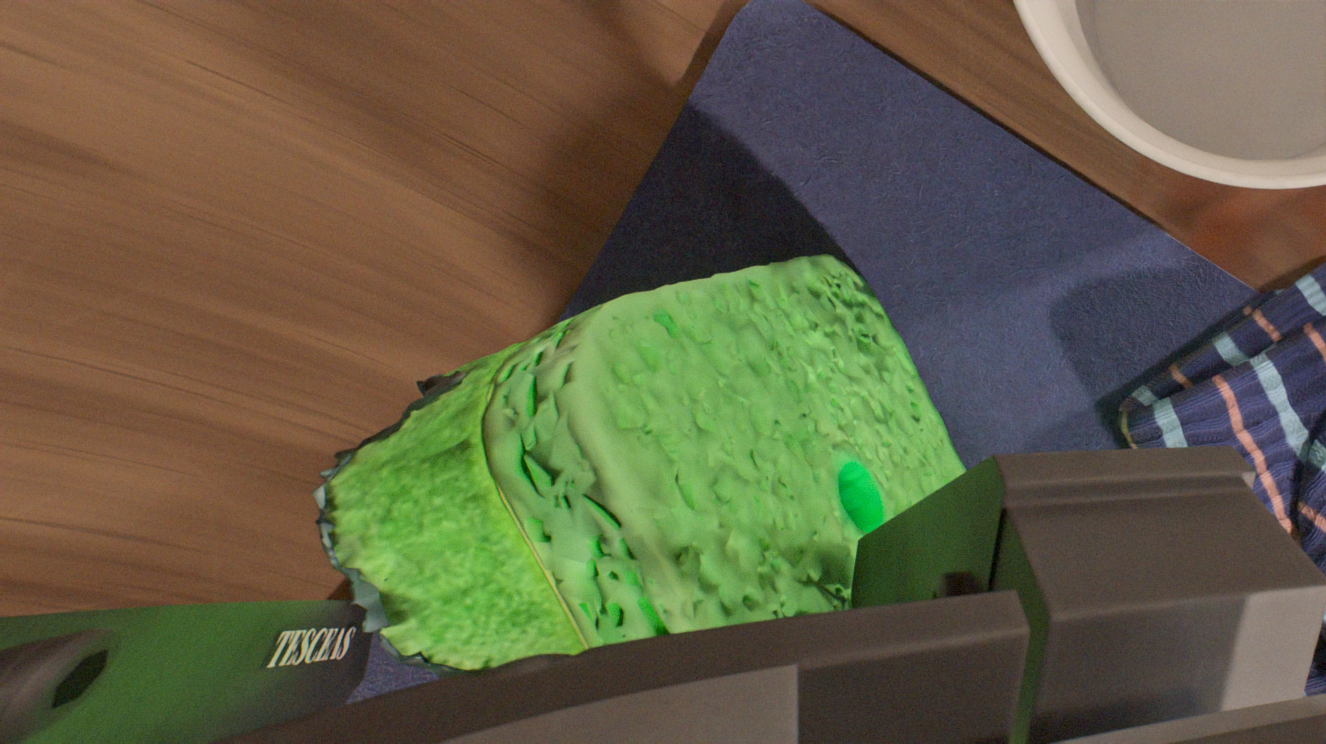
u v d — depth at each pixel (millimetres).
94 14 228
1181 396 200
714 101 220
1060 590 66
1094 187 221
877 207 221
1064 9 149
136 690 93
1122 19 210
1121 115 129
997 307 223
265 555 241
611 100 225
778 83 219
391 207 231
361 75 227
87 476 239
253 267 233
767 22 218
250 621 104
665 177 223
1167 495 82
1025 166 219
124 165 231
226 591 242
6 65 230
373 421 237
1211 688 72
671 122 225
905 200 221
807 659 51
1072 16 159
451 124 228
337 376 236
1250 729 53
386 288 233
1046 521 74
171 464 239
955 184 220
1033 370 224
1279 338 211
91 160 231
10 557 241
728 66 219
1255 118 211
